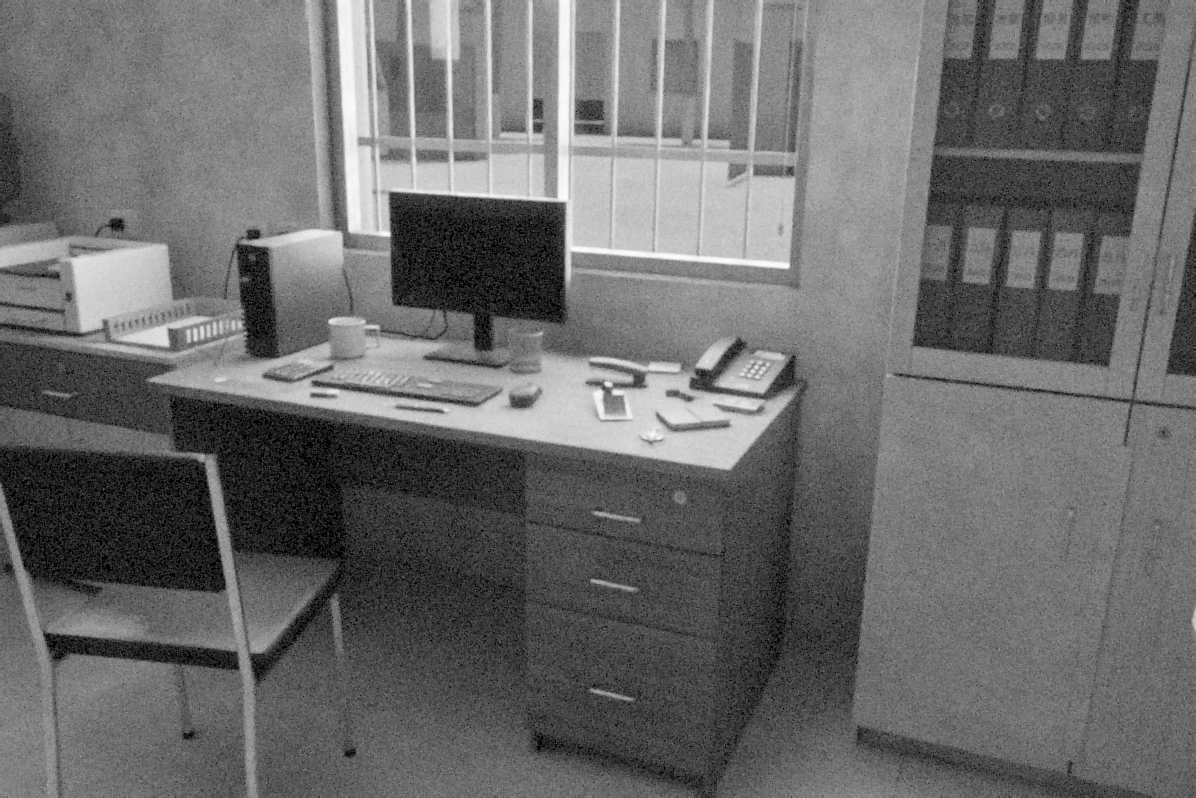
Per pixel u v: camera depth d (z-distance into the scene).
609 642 2.170
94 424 2.815
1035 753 2.215
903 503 2.185
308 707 2.502
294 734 2.398
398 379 2.429
